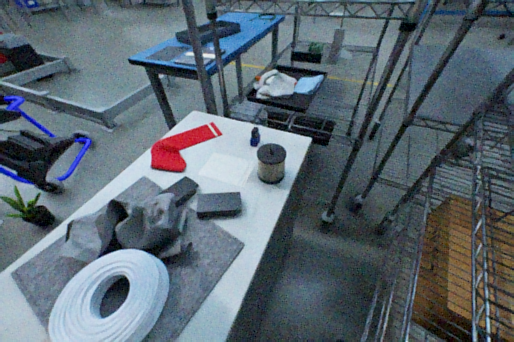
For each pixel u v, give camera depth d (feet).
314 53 4.063
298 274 3.670
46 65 9.441
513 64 3.556
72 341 1.073
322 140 4.509
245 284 1.390
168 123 4.196
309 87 3.359
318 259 3.830
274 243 1.974
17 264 1.548
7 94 8.620
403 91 7.832
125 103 7.129
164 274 1.363
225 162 2.176
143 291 1.199
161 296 1.260
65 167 5.750
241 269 1.456
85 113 6.999
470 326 1.863
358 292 3.447
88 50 12.553
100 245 1.489
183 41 3.657
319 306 3.335
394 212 3.756
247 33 3.957
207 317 1.274
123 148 6.211
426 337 2.256
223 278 1.421
